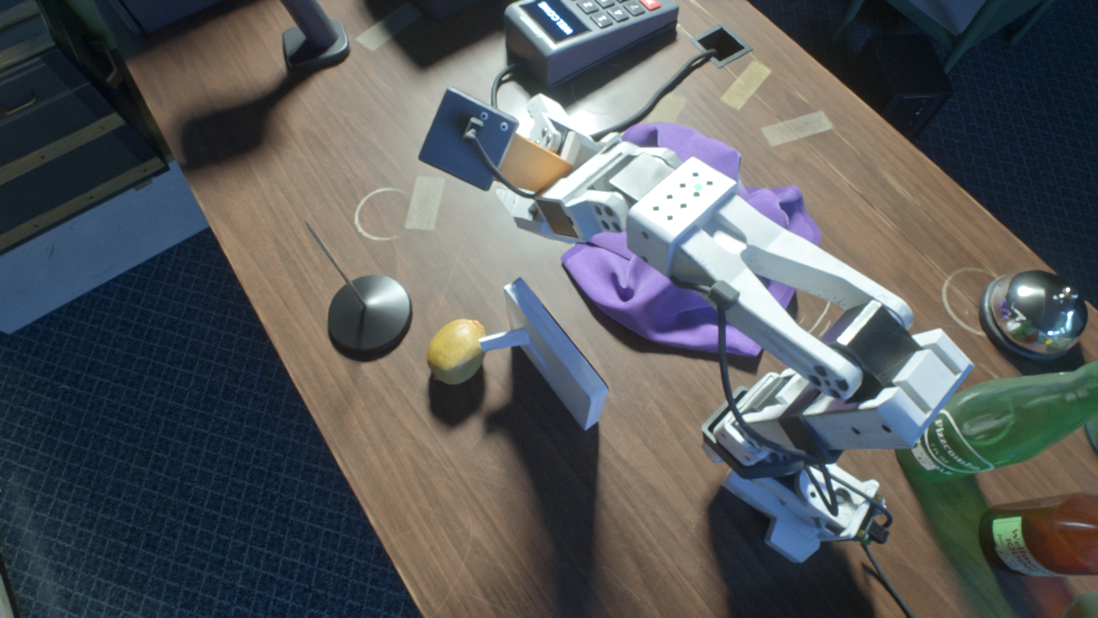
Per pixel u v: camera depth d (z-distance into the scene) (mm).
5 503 1362
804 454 300
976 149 1805
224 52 664
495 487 478
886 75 1556
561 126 403
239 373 1497
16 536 1333
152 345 1524
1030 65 1952
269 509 1367
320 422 497
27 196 1209
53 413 1450
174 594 1291
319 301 542
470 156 321
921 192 596
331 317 524
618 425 499
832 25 2010
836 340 258
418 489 476
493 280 552
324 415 500
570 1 632
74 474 1391
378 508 470
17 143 1118
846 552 460
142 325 1546
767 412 343
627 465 486
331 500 1377
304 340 526
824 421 286
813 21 2017
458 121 314
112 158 1261
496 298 544
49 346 1520
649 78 653
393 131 620
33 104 1084
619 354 524
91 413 1451
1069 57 1971
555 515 470
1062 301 492
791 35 1988
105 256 1532
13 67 1022
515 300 436
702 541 463
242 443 1427
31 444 1418
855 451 491
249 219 576
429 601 444
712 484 480
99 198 1306
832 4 2052
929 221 582
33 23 1066
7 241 1249
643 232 299
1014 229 1691
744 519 469
